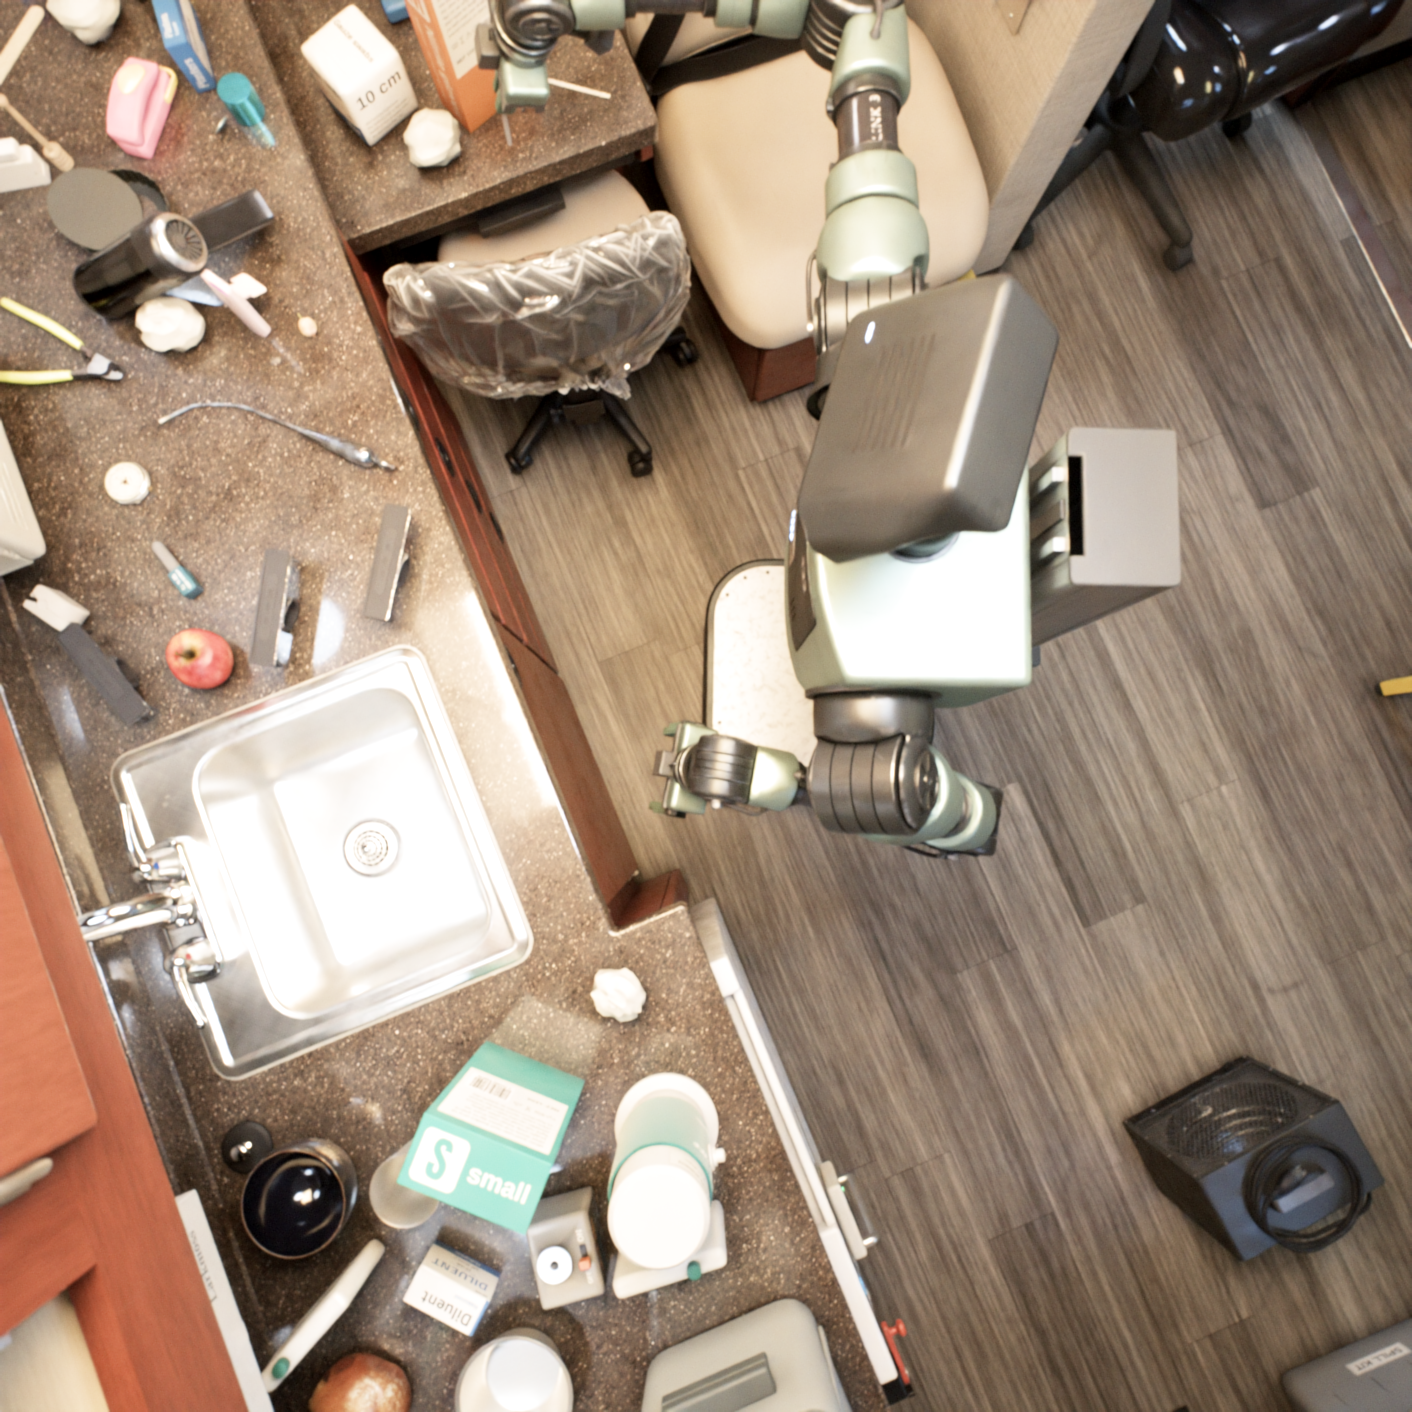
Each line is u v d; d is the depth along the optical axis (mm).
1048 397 2068
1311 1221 1626
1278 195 2119
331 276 1123
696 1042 1046
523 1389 1008
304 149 1160
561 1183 1030
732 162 1600
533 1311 1018
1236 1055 1943
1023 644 776
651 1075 1042
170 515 1093
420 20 1165
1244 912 1970
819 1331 981
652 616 2012
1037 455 2056
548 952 1053
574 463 2041
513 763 1072
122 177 1122
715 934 1368
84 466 1097
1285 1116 1683
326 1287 1017
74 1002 519
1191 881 1975
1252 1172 1624
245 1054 1036
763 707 1736
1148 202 2047
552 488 2035
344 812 1210
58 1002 483
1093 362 2077
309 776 1212
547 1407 998
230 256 1123
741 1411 855
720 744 1030
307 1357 1010
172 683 1075
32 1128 433
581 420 1725
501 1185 799
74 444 1100
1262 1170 1633
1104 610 837
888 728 804
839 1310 1022
